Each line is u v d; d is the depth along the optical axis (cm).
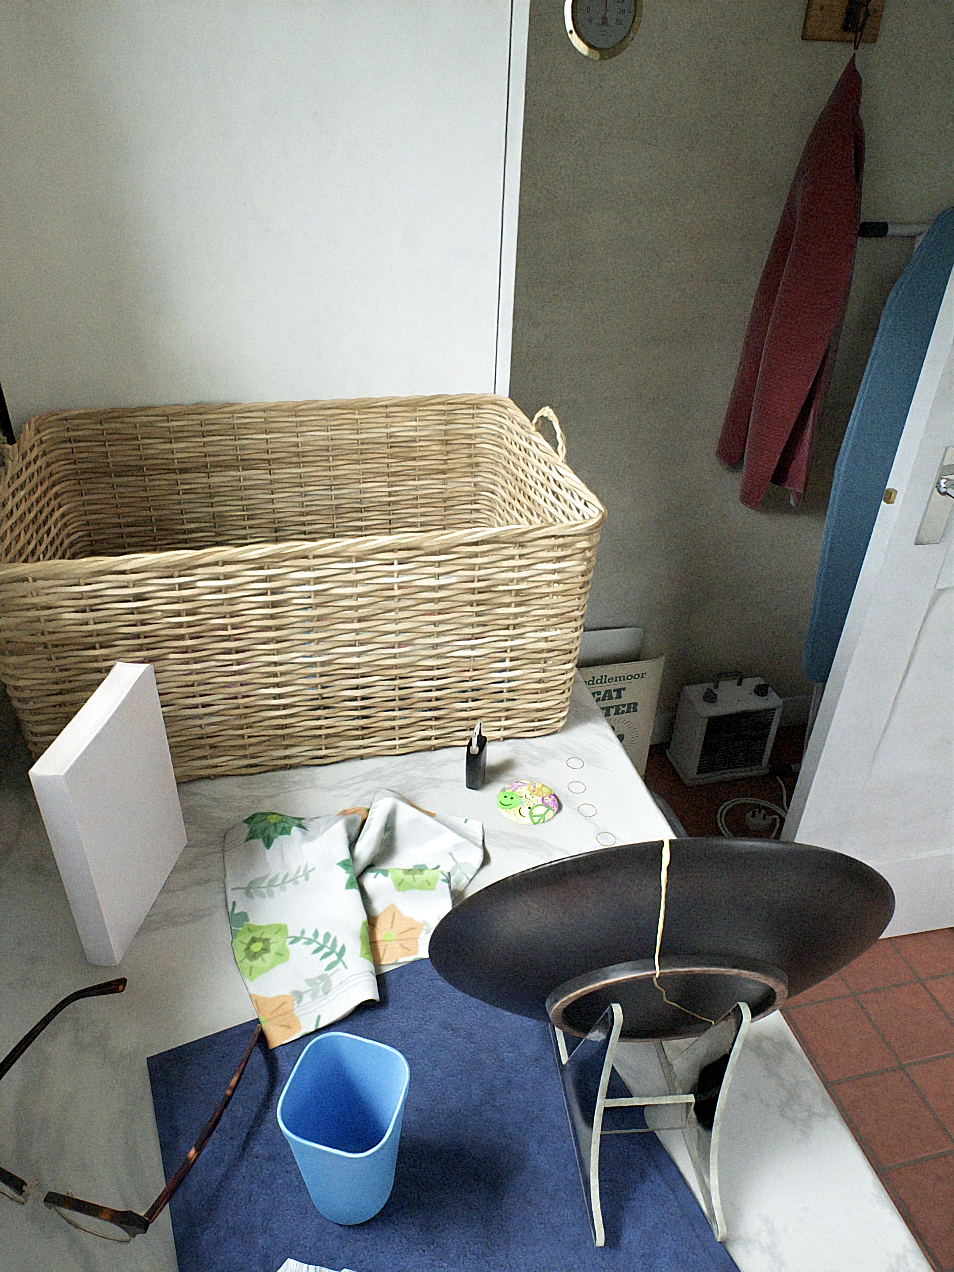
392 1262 50.0
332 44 86.7
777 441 174.1
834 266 158.8
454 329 104.2
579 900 43.6
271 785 83.5
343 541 72.4
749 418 180.6
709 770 219.6
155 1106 57.0
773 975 46.7
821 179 155.1
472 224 98.5
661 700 227.9
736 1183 54.6
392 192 94.9
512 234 100.2
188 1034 61.8
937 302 175.2
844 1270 50.8
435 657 81.4
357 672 80.0
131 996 64.2
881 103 161.7
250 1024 62.1
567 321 169.3
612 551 199.8
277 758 86.2
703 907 43.2
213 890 72.6
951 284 111.0
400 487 110.2
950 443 120.0
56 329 94.2
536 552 77.5
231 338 98.9
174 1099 57.5
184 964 66.6
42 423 95.4
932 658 143.3
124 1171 54.0
